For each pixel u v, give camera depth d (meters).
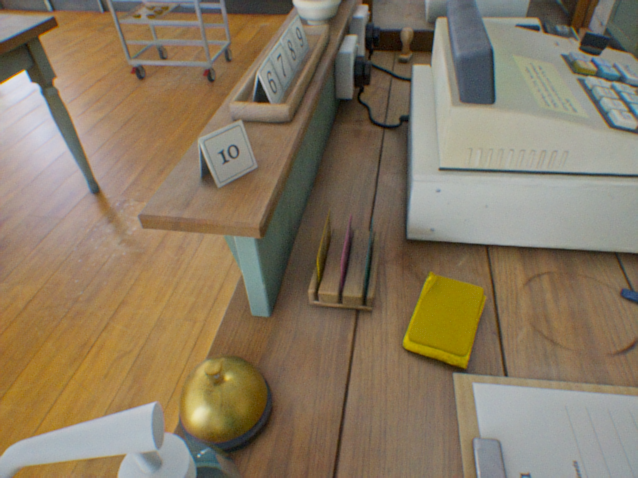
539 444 0.388
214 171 0.440
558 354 0.457
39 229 2.122
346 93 0.828
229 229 0.410
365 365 0.455
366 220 0.627
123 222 2.139
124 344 1.615
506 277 0.538
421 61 1.054
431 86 0.698
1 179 2.455
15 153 2.659
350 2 0.923
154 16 3.175
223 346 0.479
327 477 0.378
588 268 0.544
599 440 0.389
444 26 0.669
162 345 1.605
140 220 0.421
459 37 0.484
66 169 2.510
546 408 0.412
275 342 0.480
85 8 4.850
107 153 2.626
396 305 0.512
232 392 0.381
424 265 0.557
